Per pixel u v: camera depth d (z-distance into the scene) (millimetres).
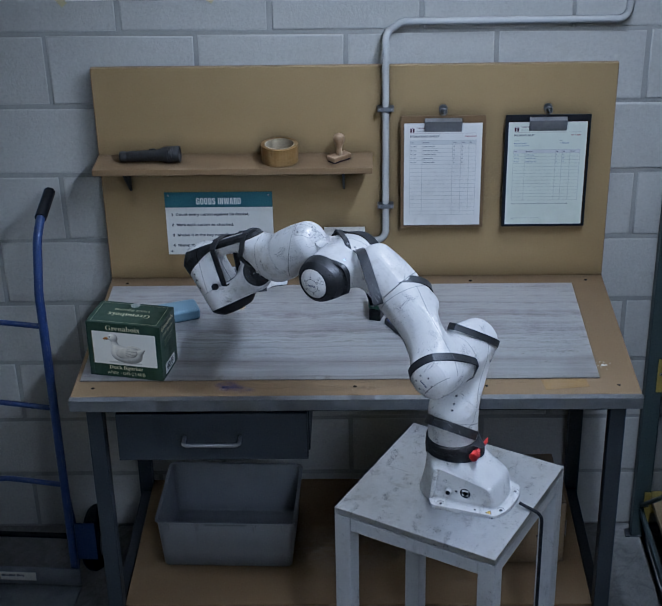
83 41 3648
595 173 3762
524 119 3667
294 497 4060
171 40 3644
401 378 3417
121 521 4394
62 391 4165
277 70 3636
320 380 3420
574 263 3893
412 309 2902
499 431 4214
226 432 3443
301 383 3408
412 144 3702
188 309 3684
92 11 3610
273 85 3655
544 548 3248
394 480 3127
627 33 3619
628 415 4181
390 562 3867
